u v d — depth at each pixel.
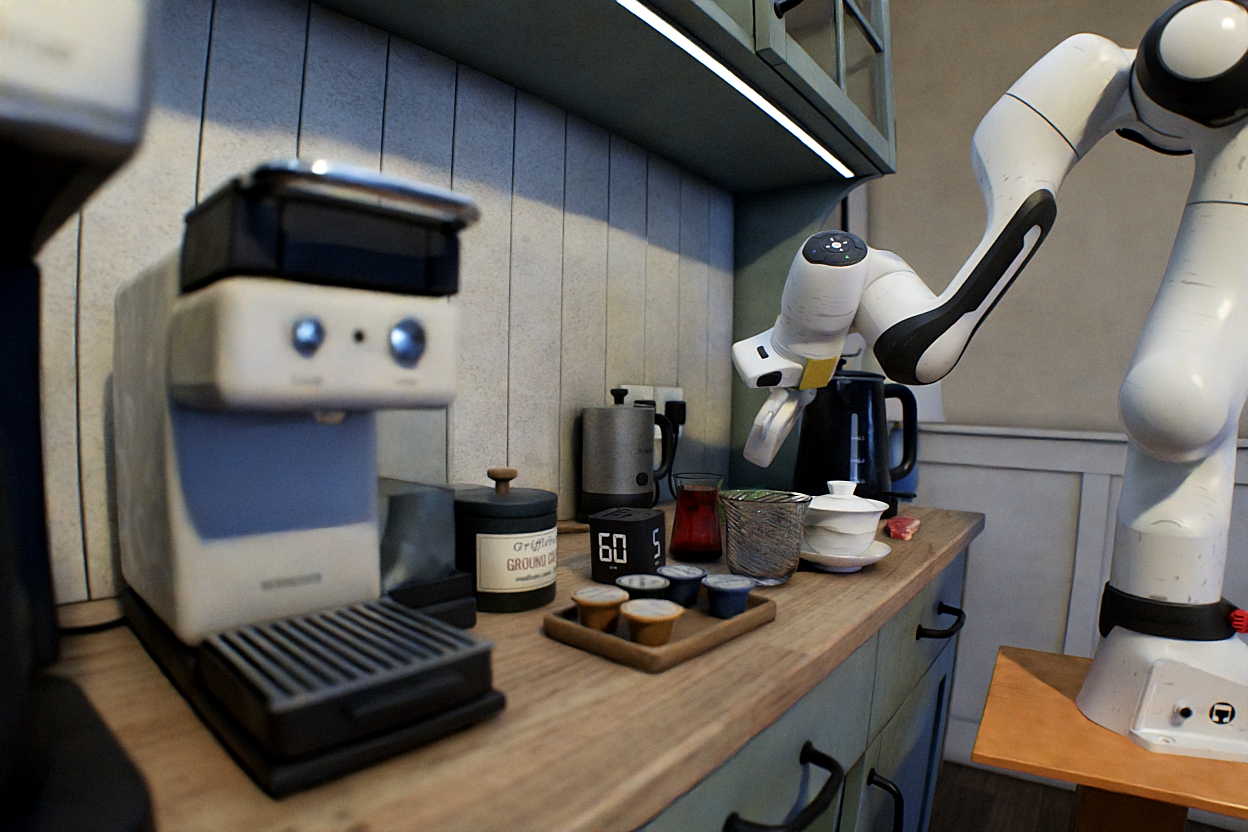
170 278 0.316
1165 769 0.509
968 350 1.823
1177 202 1.447
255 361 0.268
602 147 0.956
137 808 0.178
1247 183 0.498
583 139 0.923
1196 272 0.535
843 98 0.877
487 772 0.295
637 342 1.050
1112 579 0.625
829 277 0.699
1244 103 0.479
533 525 0.535
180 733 0.303
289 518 0.369
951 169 1.812
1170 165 1.449
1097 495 1.606
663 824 0.361
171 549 0.329
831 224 1.712
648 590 0.499
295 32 0.587
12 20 0.127
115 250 0.489
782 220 1.207
